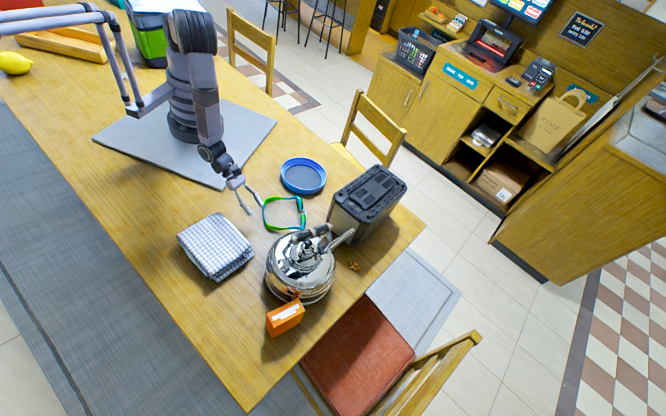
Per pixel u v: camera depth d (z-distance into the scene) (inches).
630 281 98.01
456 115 90.63
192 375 51.30
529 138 85.29
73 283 55.25
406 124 103.67
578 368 72.56
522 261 87.07
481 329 72.19
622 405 69.55
